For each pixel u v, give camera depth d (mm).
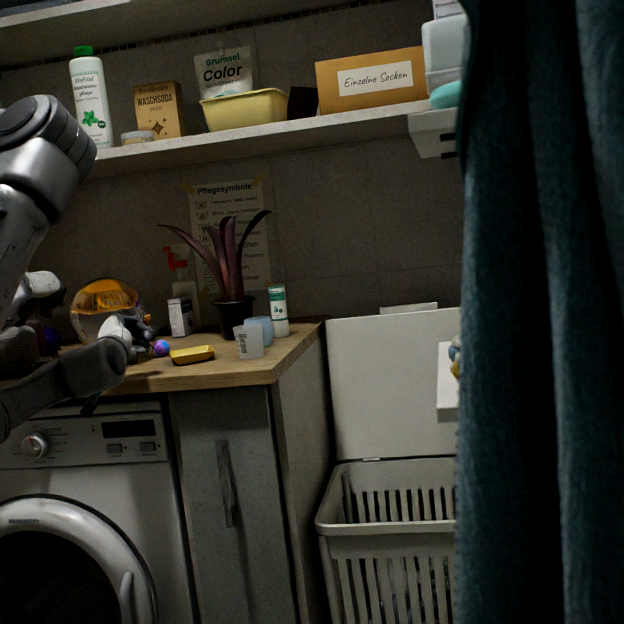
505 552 437
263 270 1857
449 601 1403
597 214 380
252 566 1299
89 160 907
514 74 407
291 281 1849
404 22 1702
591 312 378
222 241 1572
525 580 442
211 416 1273
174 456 1345
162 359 1447
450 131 714
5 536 1370
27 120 847
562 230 381
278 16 1754
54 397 994
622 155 340
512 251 426
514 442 434
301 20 1749
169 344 1646
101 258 1944
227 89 1659
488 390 431
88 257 1951
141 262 1922
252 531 1289
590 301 378
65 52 1844
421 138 749
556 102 379
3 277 790
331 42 1742
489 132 417
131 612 1292
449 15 1408
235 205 1847
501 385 429
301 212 1817
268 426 1254
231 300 1573
